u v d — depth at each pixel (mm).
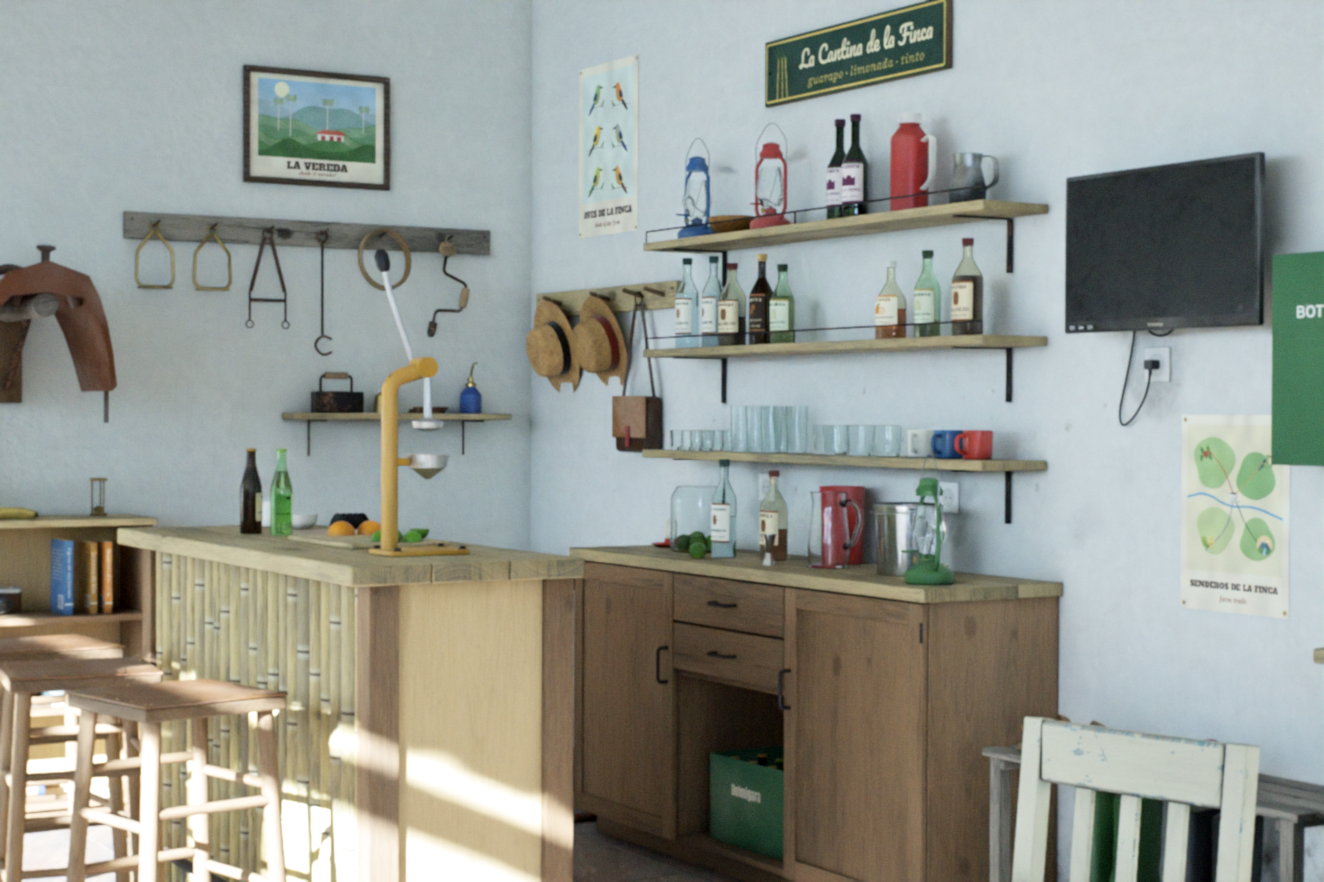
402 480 7764
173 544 5581
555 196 7856
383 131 7696
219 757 5515
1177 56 5146
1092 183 5215
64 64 7115
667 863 6346
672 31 7145
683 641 6253
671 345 7157
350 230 7623
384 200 7712
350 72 7637
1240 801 2584
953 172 5641
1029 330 5610
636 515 7360
